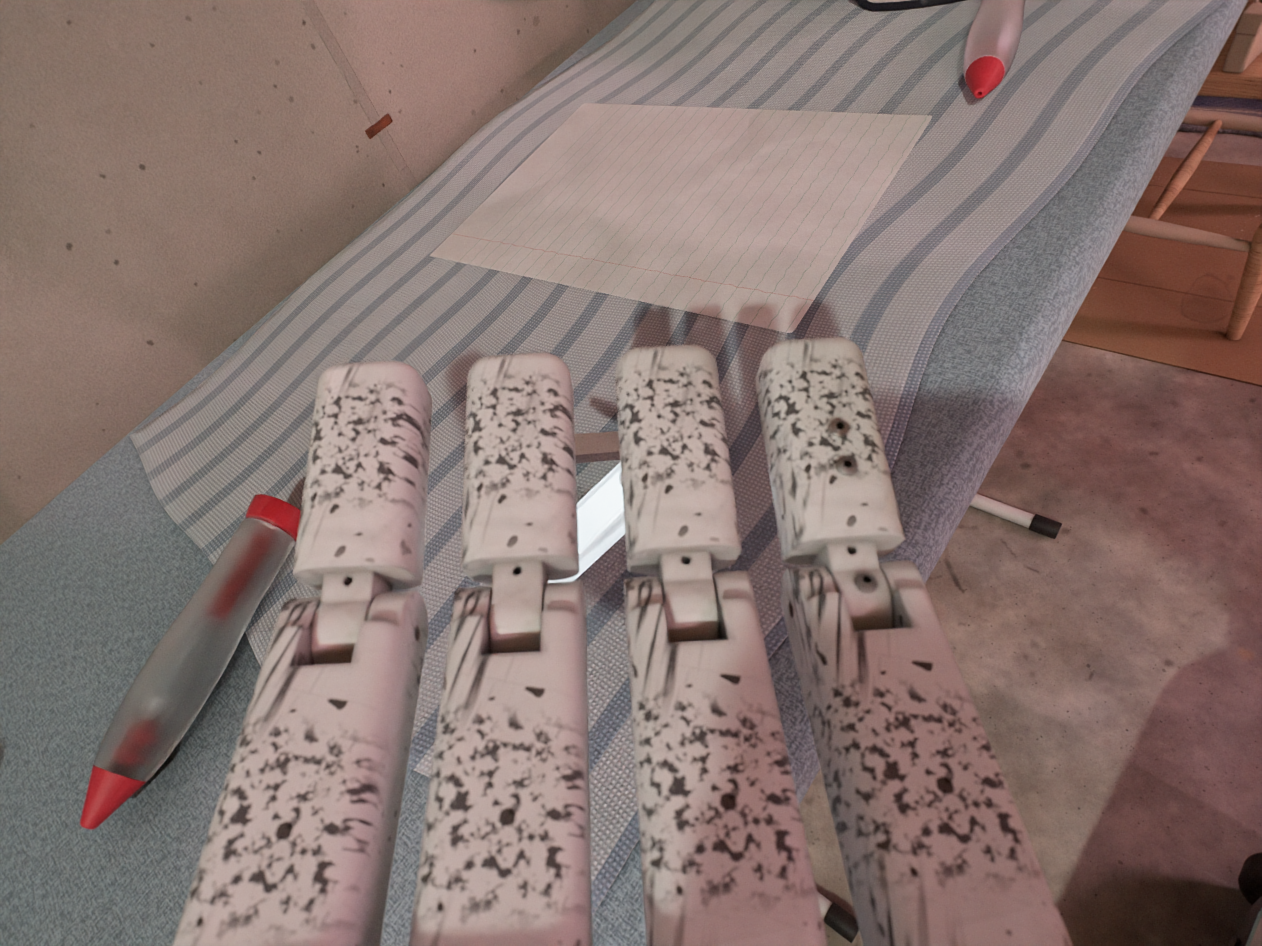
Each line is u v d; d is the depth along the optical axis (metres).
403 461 0.085
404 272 0.362
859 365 0.090
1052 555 1.075
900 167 0.297
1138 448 1.136
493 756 0.065
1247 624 0.943
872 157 0.306
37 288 0.359
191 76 0.377
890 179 0.294
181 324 0.419
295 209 0.445
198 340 0.430
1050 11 0.337
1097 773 0.894
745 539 0.211
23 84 0.327
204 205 0.405
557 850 0.059
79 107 0.346
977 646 1.028
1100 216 0.252
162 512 0.303
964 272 0.250
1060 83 0.300
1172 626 0.969
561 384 0.089
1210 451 1.099
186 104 0.380
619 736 0.187
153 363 0.415
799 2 0.420
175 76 0.371
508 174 0.394
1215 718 0.892
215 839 0.060
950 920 0.055
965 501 0.211
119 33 0.347
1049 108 0.292
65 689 0.257
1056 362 1.279
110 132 0.359
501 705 0.068
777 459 0.087
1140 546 1.045
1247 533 1.012
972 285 0.248
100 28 0.340
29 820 0.226
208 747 0.224
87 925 0.199
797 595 0.079
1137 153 0.266
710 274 0.290
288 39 0.406
